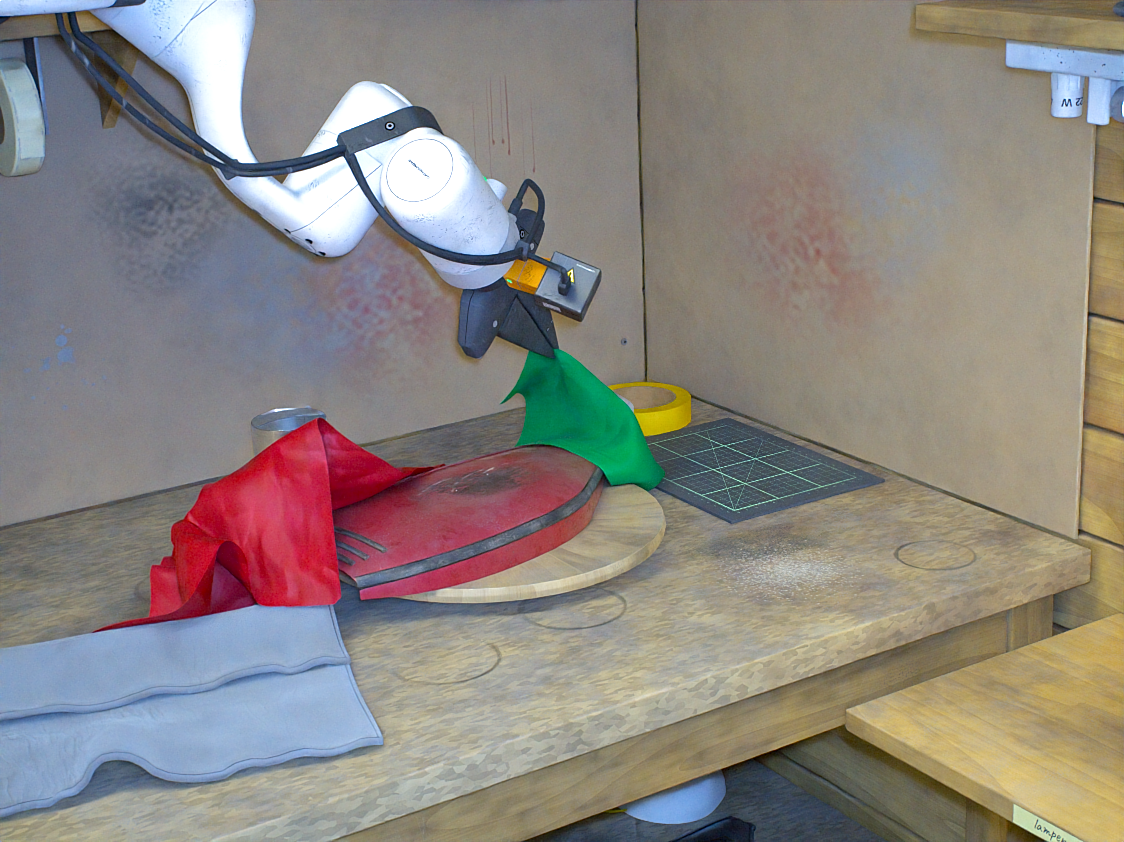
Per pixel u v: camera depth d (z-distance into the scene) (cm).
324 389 192.5
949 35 164.5
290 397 190.6
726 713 148.0
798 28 180.9
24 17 154.9
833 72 177.9
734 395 201.0
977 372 169.7
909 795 191.3
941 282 171.3
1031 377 164.3
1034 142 158.7
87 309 177.3
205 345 184.4
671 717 141.1
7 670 140.7
